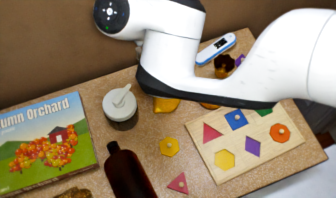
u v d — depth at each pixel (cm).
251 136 92.0
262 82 41.5
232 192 86.7
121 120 87.2
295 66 37.4
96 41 91.4
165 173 89.1
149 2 51.6
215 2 96.3
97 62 99.9
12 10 71.9
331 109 143.5
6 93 96.4
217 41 102.0
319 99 38.2
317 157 90.5
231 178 87.2
